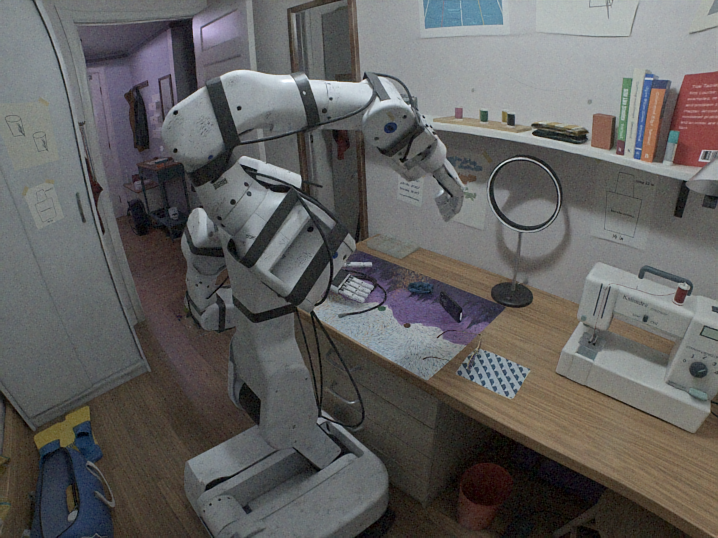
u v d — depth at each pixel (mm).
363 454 1235
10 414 1562
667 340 995
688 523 561
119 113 4414
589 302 852
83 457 1362
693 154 750
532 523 1171
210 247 955
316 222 563
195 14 2120
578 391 886
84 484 1221
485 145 1304
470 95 1262
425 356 1071
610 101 920
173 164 3627
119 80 4236
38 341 1605
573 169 1101
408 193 1643
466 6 1106
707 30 719
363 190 1799
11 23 1217
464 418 1257
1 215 1348
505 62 1113
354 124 576
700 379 678
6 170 1332
